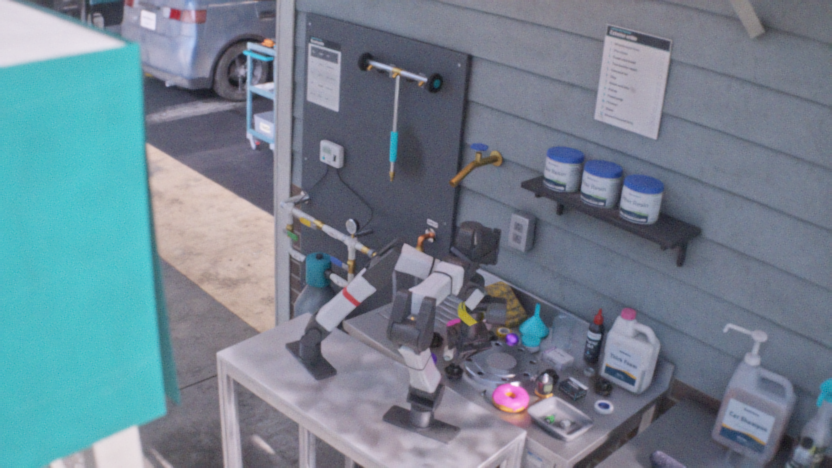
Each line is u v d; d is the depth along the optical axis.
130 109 0.409
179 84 7.601
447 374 2.377
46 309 0.410
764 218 2.056
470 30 2.643
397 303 1.871
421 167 2.938
